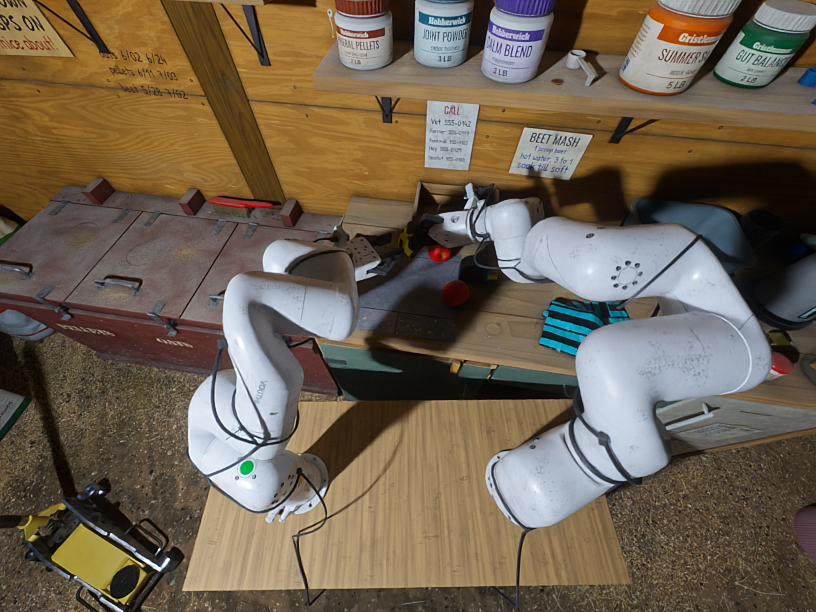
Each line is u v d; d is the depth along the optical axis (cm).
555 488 38.2
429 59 71.4
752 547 139.0
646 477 153.5
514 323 94.6
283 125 106.0
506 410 84.7
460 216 70.0
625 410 28.2
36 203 160.9
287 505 65.8
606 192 108.2
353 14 64.0
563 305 94.0
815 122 63.6
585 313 91.0
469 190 73.4
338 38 69.3
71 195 142.3
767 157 91.5
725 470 155.2
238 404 42.2
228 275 118.6
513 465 42.0
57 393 173.6
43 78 105.3
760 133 86.8
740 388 30.0
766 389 84.3
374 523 71.2
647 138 92.2
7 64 103.2
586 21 73.5
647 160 97.3
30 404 170.4
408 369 105.3
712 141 90.2
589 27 74.3
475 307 97.6
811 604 129.2
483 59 69.5
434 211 119.0
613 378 28.5
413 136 102.3
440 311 96.5
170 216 135.4
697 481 152.6
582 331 89.6
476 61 74.9
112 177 137.8
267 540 69.5
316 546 68.9
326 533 70.2
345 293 44.2
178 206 138.8
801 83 69.4
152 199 141.1
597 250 33.7
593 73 66.9
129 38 91.3
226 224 133.0
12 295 114.8
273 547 68.8
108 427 164.3
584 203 113.0
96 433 162.8
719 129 87.5
